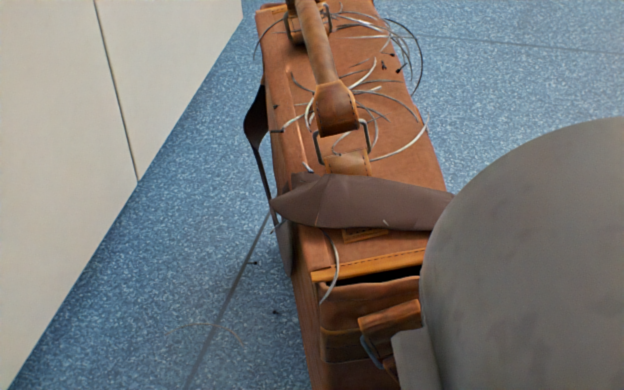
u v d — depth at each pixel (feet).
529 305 1.493
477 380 1.532
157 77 3.706
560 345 1.413
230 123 4.418
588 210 1.541
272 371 3.370
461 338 1.609
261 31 3.043
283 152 2.611
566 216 1.552
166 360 3.436
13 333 2.986
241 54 4.823
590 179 1.585
